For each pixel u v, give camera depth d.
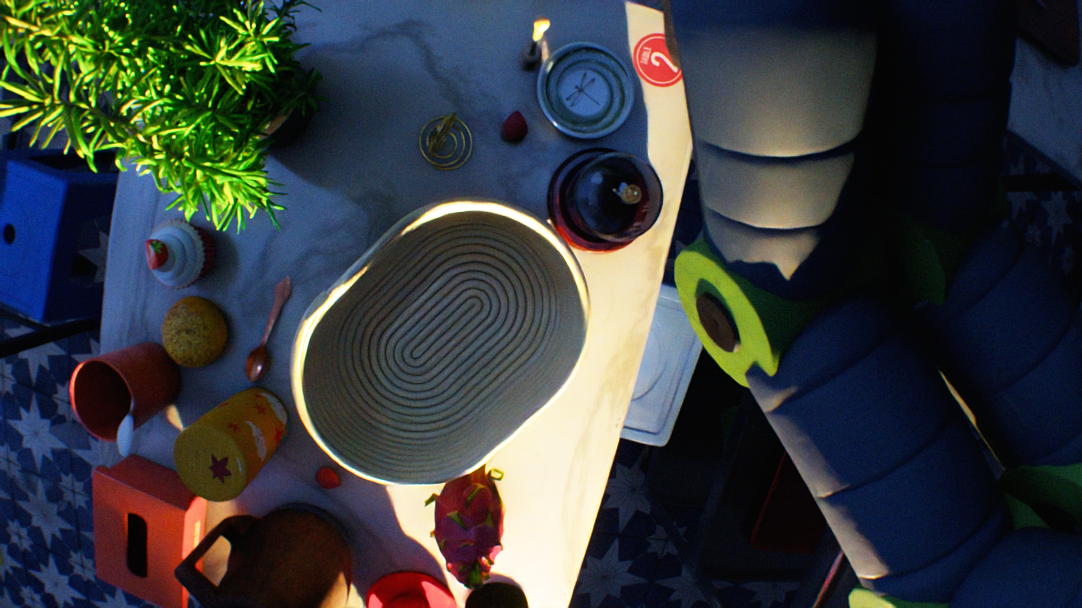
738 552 0.915
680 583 1.434
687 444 1.208
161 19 0.217
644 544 1.400
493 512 0.490
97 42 0.167
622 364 0.546
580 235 0.514
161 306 0.486
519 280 0.518
